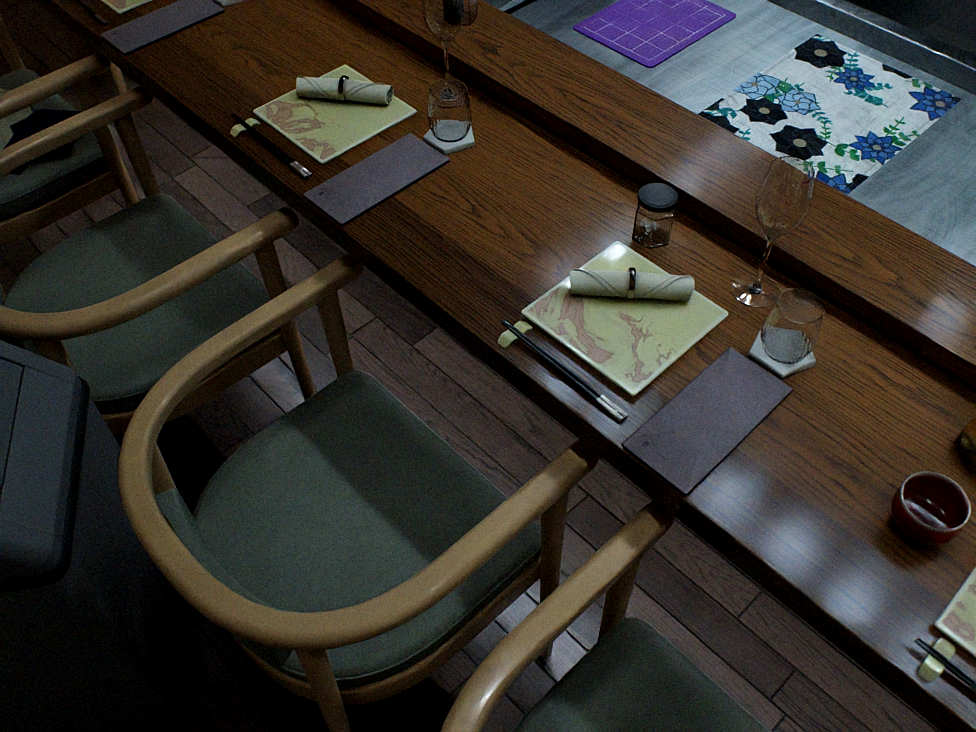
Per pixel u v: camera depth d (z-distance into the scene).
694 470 1.114
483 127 1.575
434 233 1.403
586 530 1.920
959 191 1.540
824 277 1.276
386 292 2.372
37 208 2.023
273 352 1.784
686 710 1.237
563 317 1.271
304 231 2.527
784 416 1.173
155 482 1.344
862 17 1.860
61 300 1.748
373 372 2.201
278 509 1.446
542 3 1.950
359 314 2.324
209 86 1.668
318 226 1.477
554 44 1.662
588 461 1.238
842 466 1.123
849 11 1.876
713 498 1.096
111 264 1.810
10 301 1.753
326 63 1.711
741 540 1.059
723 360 1.226
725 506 1.089
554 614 1.094
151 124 2.860
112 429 1.674
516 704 1.687
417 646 1.309
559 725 1.226
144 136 2.821
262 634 1.084
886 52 1.854
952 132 1.647
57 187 2.029
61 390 1.330
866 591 1.016
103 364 1.644
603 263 1.339
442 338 2.268
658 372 1.206
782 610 1.799
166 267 1.803
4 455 1.198
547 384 1.211
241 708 1.685
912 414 1.172
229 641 1.770
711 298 1.308
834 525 1.070
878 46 1.860
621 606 1.296
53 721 1.577
